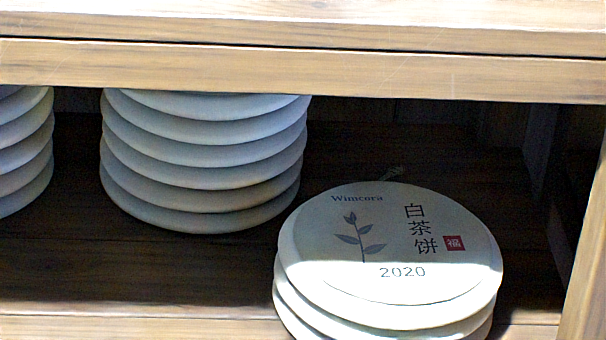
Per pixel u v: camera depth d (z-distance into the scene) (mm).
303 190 1429
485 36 1016
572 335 1177
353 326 1209
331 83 1030
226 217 1354
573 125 1508
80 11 986
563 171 1532
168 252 1336
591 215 1137
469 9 1029
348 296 1199
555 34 1019
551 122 1601
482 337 1257
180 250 1340
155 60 1011
